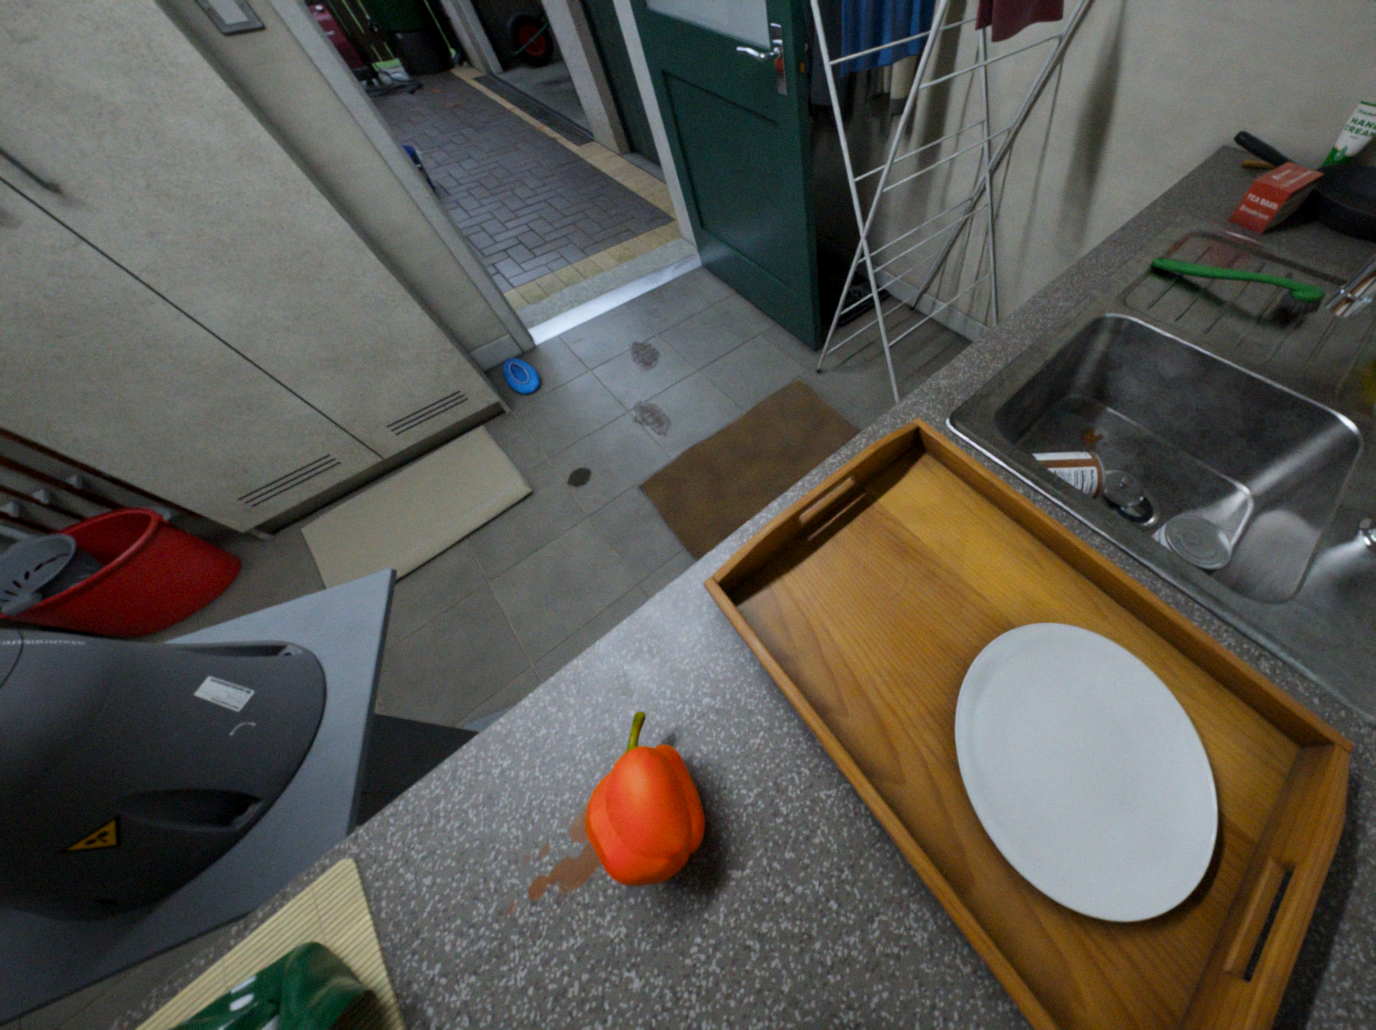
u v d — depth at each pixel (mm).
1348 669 436
